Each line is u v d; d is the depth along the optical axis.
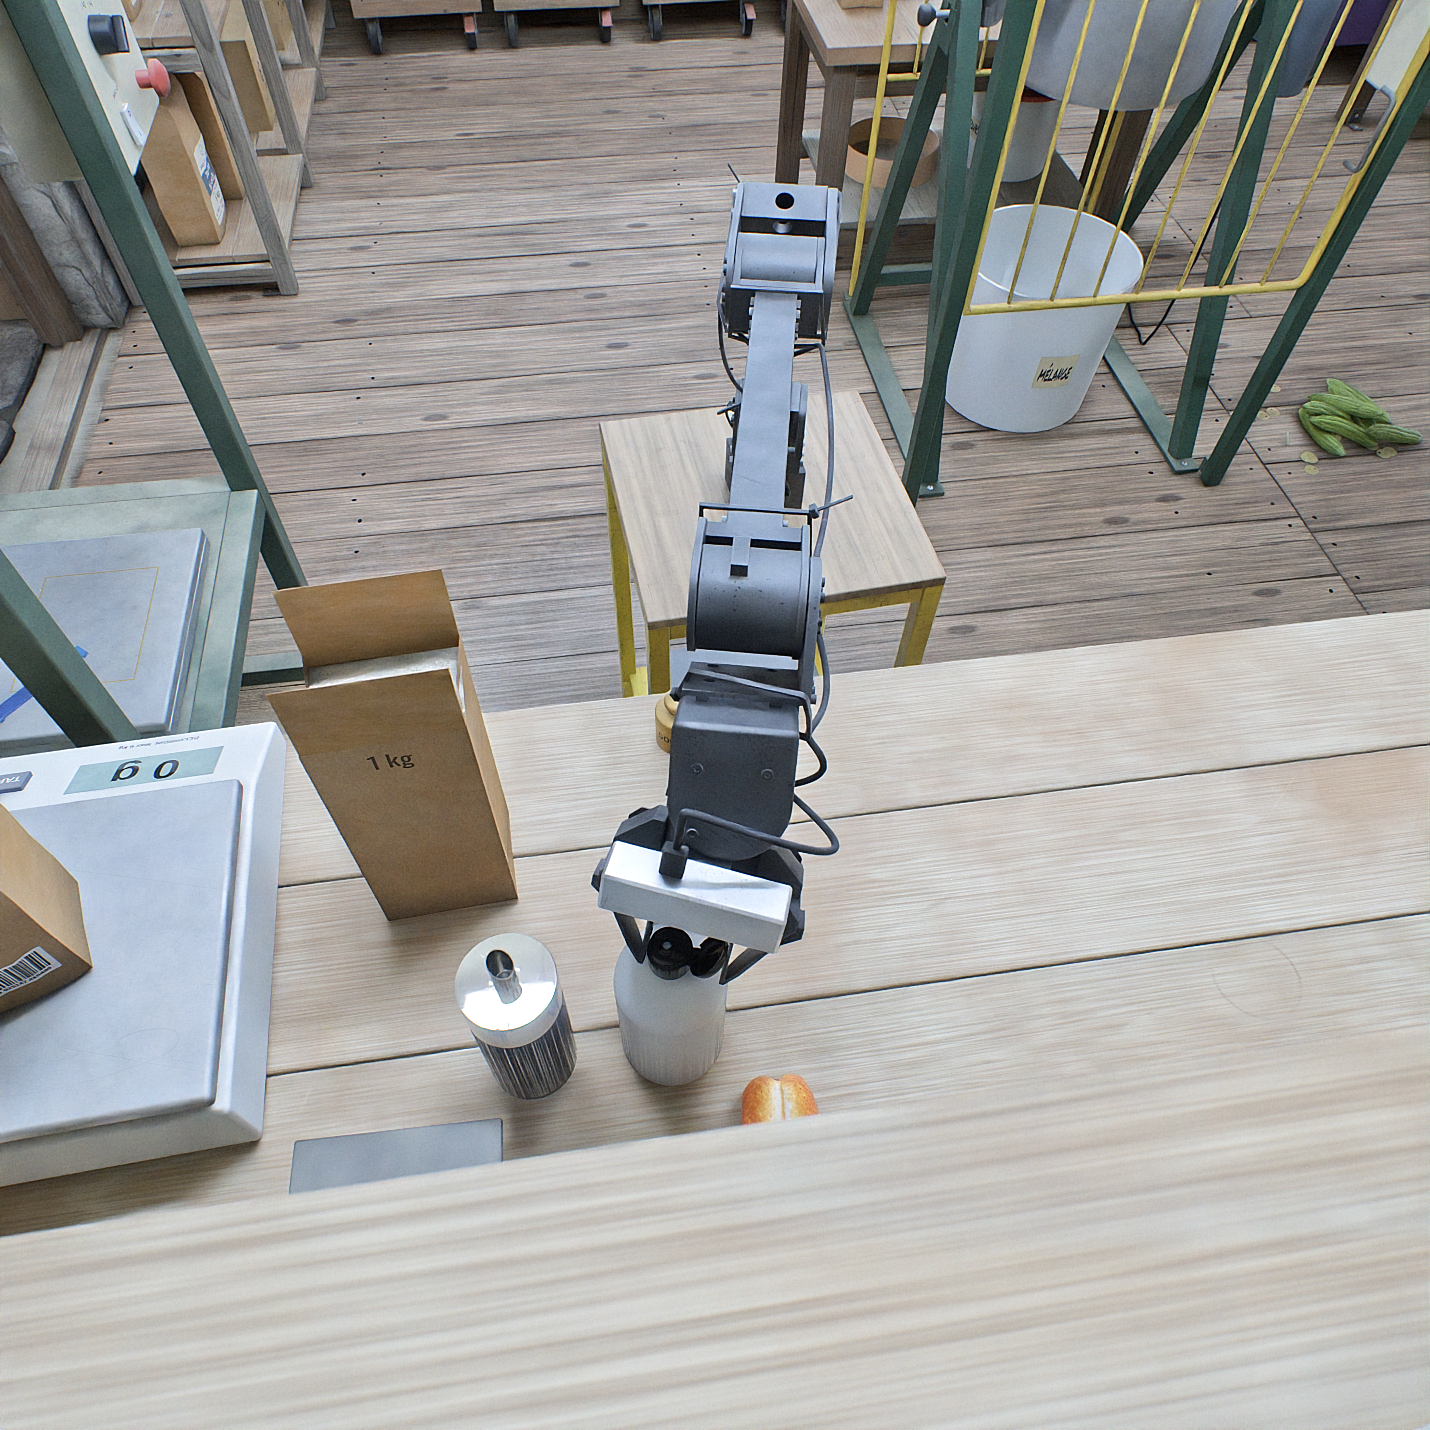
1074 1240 0.183
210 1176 0.689
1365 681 0.946
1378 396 2.615
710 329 2.749
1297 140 3.407
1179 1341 0.174
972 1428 0.166
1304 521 2.343
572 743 0.896
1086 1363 0.172
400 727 0.609
